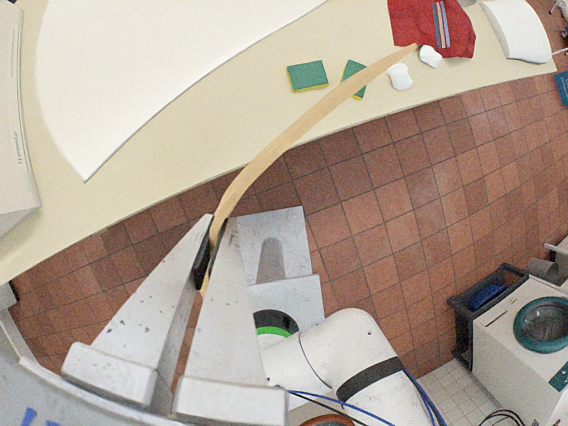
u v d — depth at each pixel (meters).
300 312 0.631
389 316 1.578
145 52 0.511
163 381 0.057
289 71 0.520
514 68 0.557
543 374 0.651
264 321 0.584
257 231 1.447
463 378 1.446
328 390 0.392
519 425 0.726
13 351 1.305
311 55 0.538
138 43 0.505
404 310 1.579
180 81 0.529
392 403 0.286
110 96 0.520
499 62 0.553
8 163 0.432
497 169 1.486
